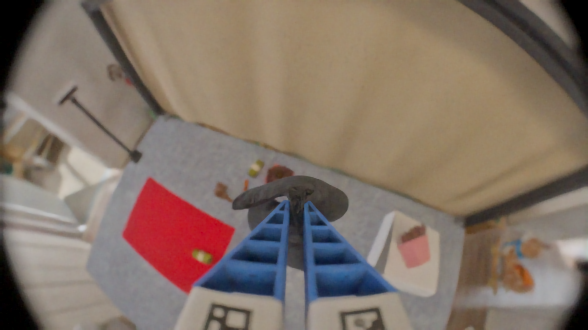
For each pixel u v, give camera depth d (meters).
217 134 0.688
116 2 0.204
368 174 0.586
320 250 0.074
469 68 0.180
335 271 0.060
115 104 1.053
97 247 0.424
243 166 0.637
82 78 0.635
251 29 0.283
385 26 0.198
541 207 0.839
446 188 0.481
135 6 0.222
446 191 0.490
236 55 0.347
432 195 0.550
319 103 0.409
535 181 0.242
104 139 1.041
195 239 0.513
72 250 0.616
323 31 0.249
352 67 0.289
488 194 0.397
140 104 1.362
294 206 0.102
